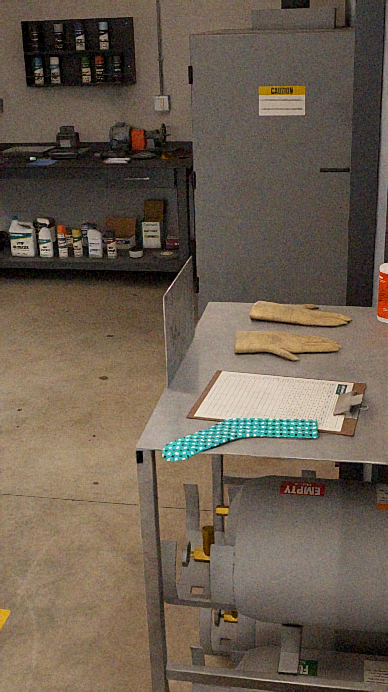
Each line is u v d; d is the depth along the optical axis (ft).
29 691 7.851
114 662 8.188
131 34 19.041
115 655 8.279
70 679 7.987
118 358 15.456
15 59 19.976
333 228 15.870
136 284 19.615
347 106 14.975
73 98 20.083
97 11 19.201
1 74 20.178
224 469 11.612
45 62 19.863
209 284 16.764
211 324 6.724
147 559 5.161
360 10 7.378
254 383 5.611
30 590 9.268
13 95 20.324
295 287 16.456
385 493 5.472
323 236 15.965
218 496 7.877
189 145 19.920
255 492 5.588
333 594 5.243
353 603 5.244
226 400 5.381
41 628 8.678
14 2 19.462
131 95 19.802
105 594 9.171
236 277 16.603
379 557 5.186
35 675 8.046
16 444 12.468
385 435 4.903
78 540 10.138
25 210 21.416
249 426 5.008
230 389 5.534
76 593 9.200
